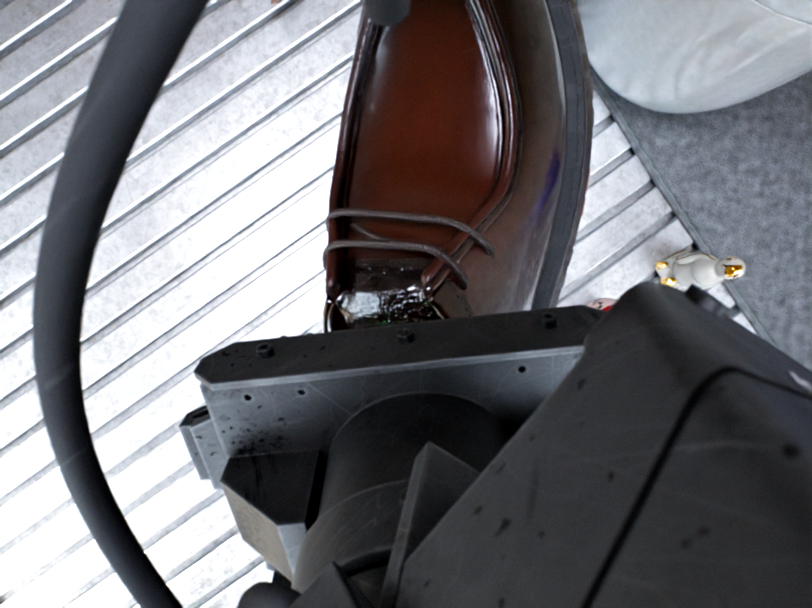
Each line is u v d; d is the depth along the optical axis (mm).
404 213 185
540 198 199
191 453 170
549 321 130
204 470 174
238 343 144
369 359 128
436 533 65
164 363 482
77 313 52
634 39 374
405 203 198
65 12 481
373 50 213
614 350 50
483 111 194
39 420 479
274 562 140
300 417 143
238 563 489
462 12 193
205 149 481
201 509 498
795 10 285
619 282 501
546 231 212
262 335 486
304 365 129
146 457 483
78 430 61
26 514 479
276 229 485
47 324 51
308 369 127
